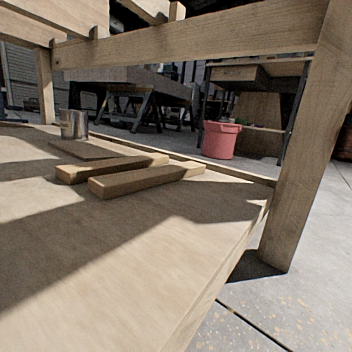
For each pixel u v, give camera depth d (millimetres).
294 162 354
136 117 2741
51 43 898
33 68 4957
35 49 920
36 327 98
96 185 246
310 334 283
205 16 448
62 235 169
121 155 460
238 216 245
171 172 335
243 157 1804
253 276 380
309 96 323
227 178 410
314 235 564
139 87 2855
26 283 121
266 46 386
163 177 320
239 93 3119
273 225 397
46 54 923
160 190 298
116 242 168
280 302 330
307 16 340
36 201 220
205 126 1561
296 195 361
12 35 786
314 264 437
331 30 293
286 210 377
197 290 131
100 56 705
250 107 2118
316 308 327
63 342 93
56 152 446
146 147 617
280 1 359
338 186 1170
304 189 352
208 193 311
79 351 91
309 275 401
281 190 376
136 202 248
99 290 122
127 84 2975
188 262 156
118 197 256
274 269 406
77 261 143
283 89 1839
